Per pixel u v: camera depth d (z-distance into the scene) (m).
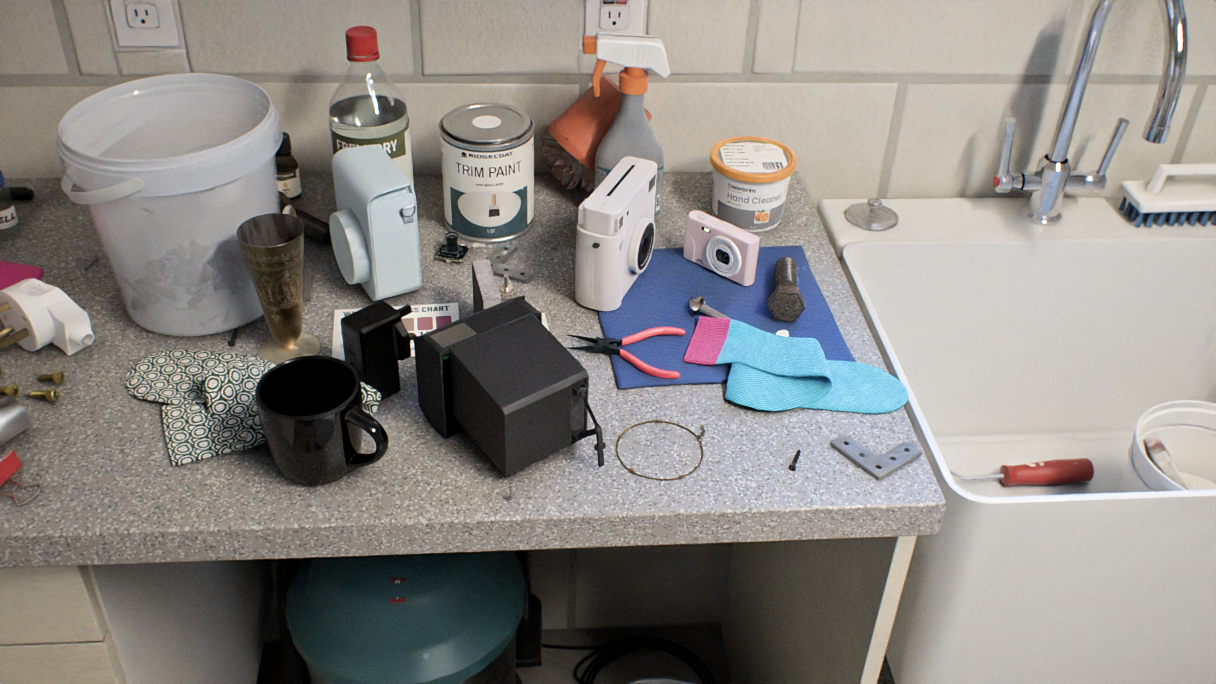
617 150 1.337
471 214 1.330
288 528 0.982
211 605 1.501
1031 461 1.609
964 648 1.237
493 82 1.432
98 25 1.348
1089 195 1.596
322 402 1.056
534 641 1.881
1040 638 1.236
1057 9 1.431
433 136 1.467
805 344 1.188
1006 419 1.631
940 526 1.142
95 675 1.132
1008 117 1.514
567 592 1.990
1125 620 1.228
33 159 1.442
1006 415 1.627
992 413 1.623
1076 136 1.539
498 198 1.317
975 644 1.234
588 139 1.384
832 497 1.029
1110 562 1.161
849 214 1.502
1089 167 1.569
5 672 1.120
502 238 1.350
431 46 1.396
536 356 1.028
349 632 1.525
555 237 1.366
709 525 1.020
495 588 1.602
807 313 1.253
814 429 1.103
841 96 1.478
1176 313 1.555
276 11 1.356
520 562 1.781
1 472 1.000
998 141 1.534
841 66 1.454
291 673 1.693
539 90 1.442
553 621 2.029
